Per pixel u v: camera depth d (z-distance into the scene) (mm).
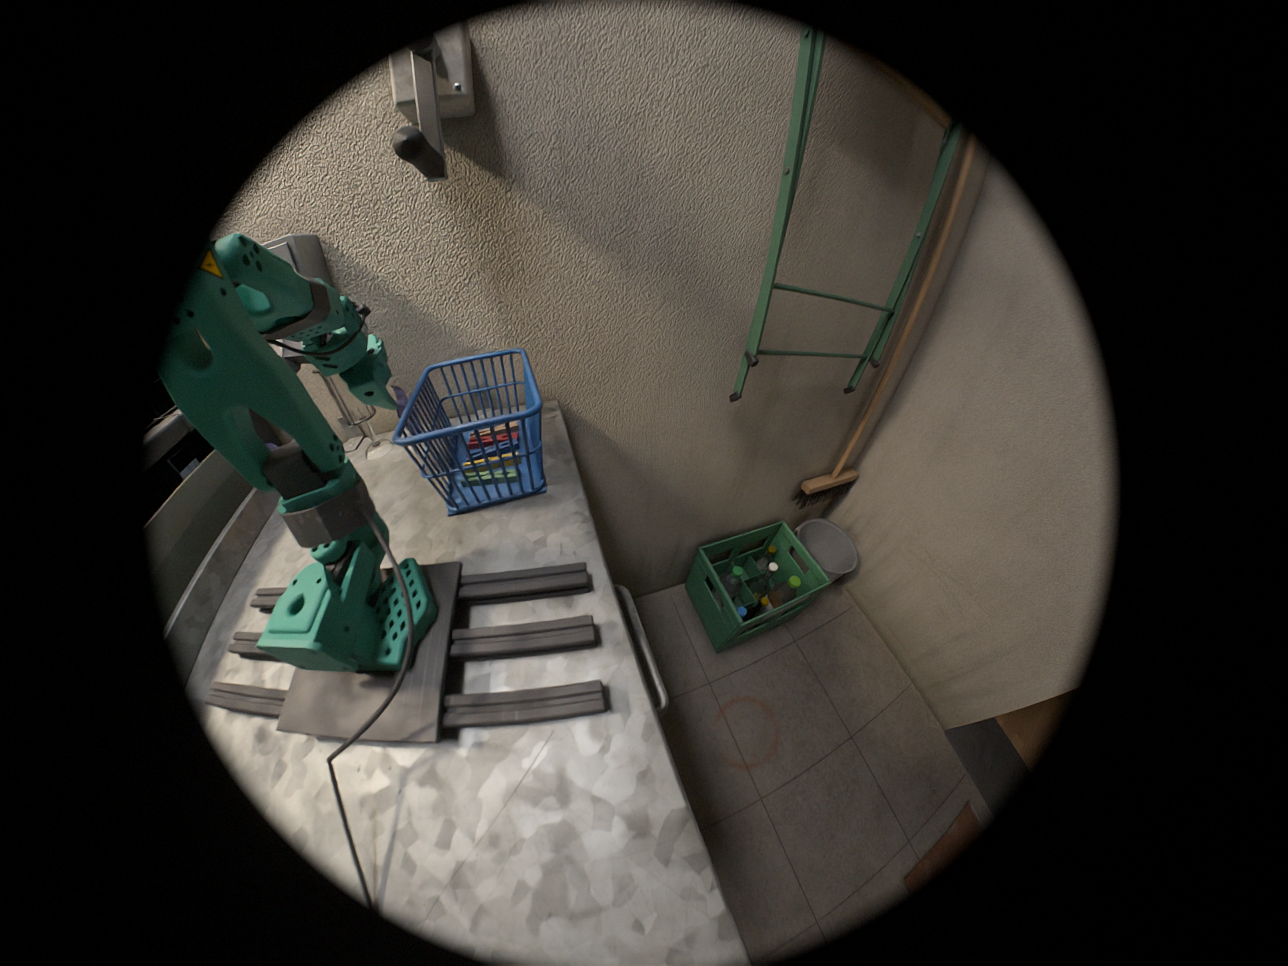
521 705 162
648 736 165
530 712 157
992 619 574
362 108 153
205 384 73
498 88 190
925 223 362
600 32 169
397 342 346
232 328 70
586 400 520
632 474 682
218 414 84
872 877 421
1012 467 509
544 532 287
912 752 661
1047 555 433
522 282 358
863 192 365
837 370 663
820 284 485
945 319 596
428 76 130
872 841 495
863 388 745
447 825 114
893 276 508
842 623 1052
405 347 355
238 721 116
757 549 1181
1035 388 421
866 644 977
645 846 117
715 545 1012
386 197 228
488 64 168
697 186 327
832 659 947
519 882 98
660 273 406
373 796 115
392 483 329
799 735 766
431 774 134
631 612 325
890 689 835
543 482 329
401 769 132
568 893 96
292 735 125
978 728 652
